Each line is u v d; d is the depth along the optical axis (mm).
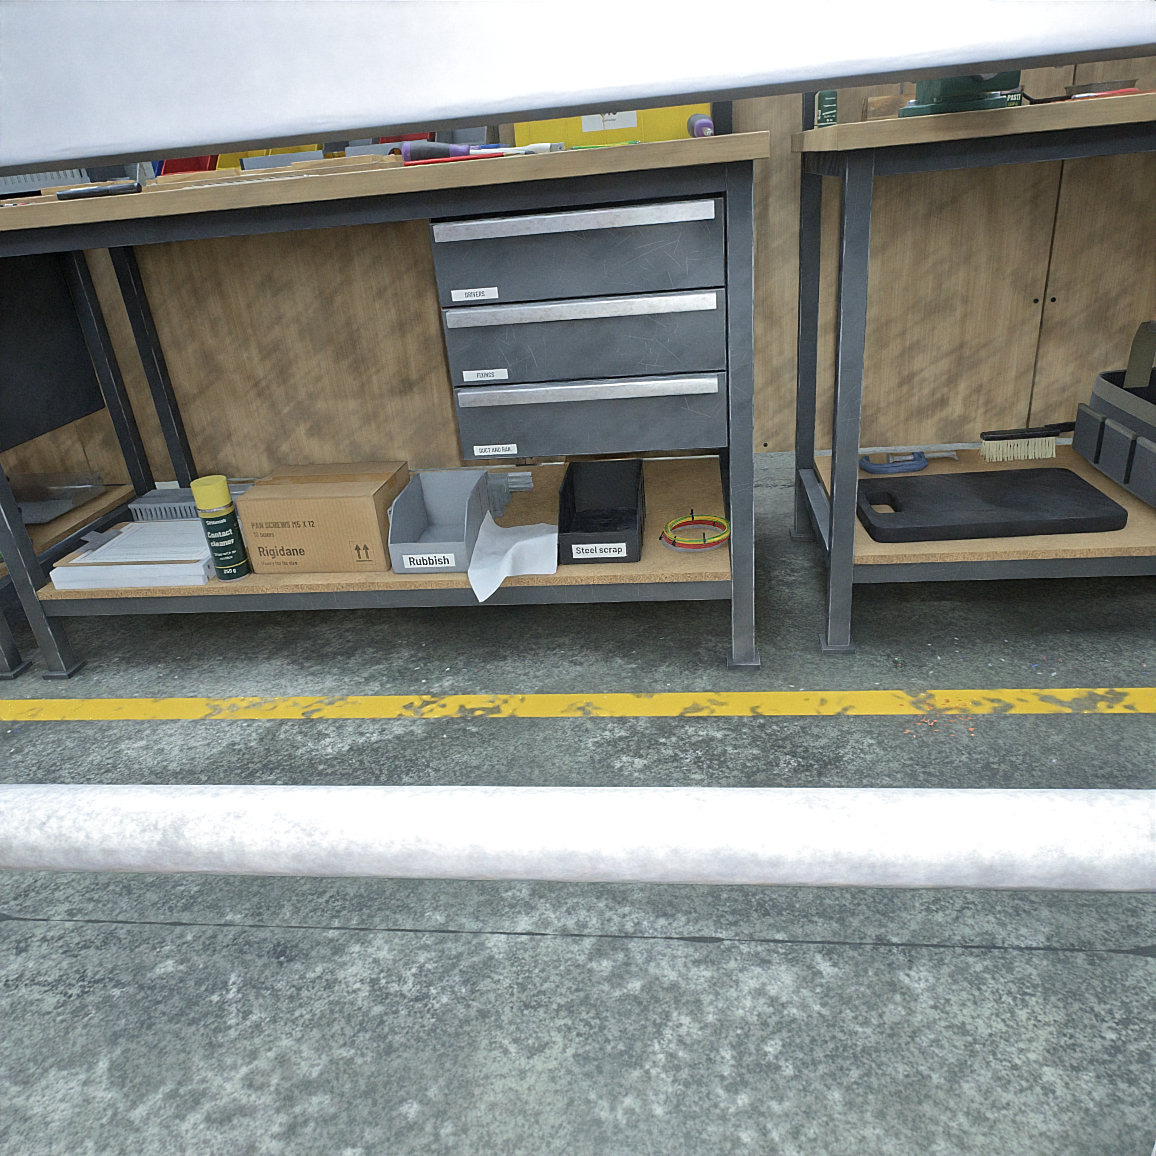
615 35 145
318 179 1307
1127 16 136
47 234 1424
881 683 1533
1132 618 1657
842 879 234
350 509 1623
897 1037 929
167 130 159
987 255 1881
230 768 1474
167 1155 883
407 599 1647
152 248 2081
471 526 1655
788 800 240
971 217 1853
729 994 994
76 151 163
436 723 1542
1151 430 1590
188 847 258
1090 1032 915
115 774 1488
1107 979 970
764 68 144
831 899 1106
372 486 1647
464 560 1623
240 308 2120
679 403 1423
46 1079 973
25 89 159
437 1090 921
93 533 1842
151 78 156
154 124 159
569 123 1582
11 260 1922
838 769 1334
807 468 2046
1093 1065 883
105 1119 924
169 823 260
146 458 2306
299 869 256
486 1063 944
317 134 164
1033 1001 953
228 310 2125
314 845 252
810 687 1542
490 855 245
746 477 1462
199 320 2145
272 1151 877
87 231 1415
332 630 1903
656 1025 967
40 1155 894
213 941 1133
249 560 1786
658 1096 894
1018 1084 872
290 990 1053
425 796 256
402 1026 994
